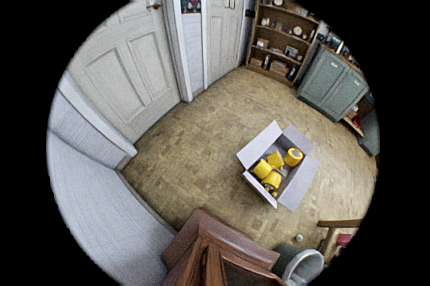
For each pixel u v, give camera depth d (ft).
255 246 1.086
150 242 1.196
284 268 1.159
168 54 2.545
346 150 3.265
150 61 2.268
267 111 4.043
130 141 3.076
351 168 2.842
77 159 1.247
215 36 3.085
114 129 2.307
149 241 1.203
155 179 2.759
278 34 3.835
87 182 1.130
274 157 2.626
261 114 3.947
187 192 2.636
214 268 0.425
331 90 3.143
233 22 3.185
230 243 1.074
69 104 0.990
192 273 0.361
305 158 2.527
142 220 1.612
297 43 3.636
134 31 1.417
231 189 2.690
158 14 1.484
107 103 1.915
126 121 2.647
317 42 2.938
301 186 2.073
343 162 2.991
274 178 2.380
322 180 2.715
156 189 2.634
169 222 2.265
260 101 4.321
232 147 3.259
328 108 3.765
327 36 2.113
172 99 3.780
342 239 1.161
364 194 2.201
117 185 2.004
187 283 0.274
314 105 4.257
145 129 3.413
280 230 2.149
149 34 1.749
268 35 4.170
